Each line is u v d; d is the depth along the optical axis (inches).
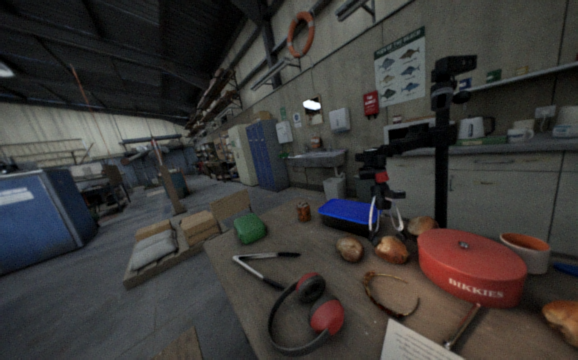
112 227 140.95
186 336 26.77
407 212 65.21
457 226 54.47
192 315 48.20
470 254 16.29
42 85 268.96
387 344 13.09
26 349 47.29
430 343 12.69
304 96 117.18
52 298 66.55
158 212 160.16
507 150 41.46
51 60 212.12
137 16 153.90
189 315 48.38
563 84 45.49
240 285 21.82
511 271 14.01
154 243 81.27
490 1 50.49
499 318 13.63
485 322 13.54
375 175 22.62
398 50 70.38
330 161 96.79
